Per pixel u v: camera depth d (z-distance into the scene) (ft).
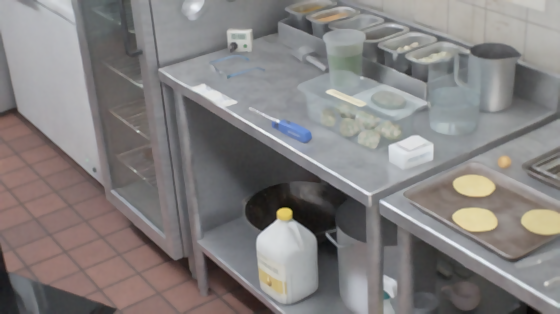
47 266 11.161
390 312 7.825
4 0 13.724
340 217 8.511
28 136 14.547
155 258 11.166
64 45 12.069
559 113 7.678
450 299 8.692
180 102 9.188
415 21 9.414
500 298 8.737
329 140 7.431
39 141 14.355
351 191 6.804
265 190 10.257
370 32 8.760
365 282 8.343
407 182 6.819
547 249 5.842
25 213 12.356
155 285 10.655
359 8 9.447
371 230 6.936
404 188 6.824
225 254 9.724
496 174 6.638
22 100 14.721
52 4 11.895
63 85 12.666
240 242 9.915
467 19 8.765
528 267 5.680
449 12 8.943
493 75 7.516
